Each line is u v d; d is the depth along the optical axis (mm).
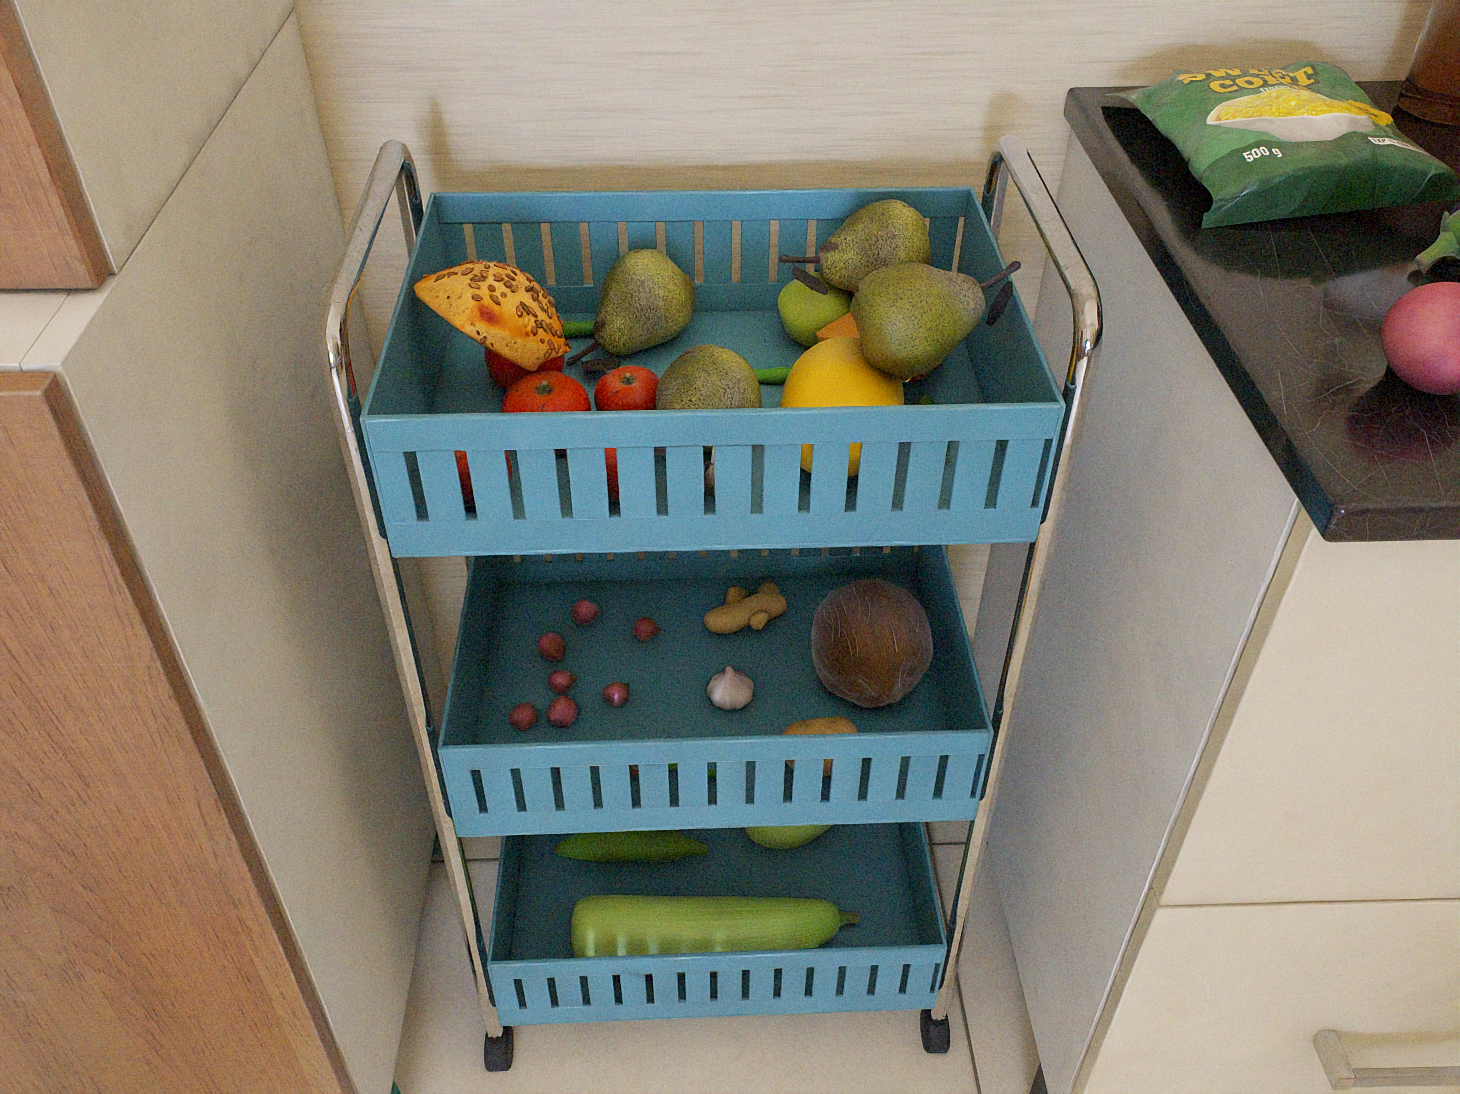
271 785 830
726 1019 1306
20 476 581
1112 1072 1026
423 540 790
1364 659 708
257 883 806
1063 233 783
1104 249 938
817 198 965
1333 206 804
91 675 669
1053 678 1094
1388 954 921
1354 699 730
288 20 911
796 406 813
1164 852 854
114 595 632
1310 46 982
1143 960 913
